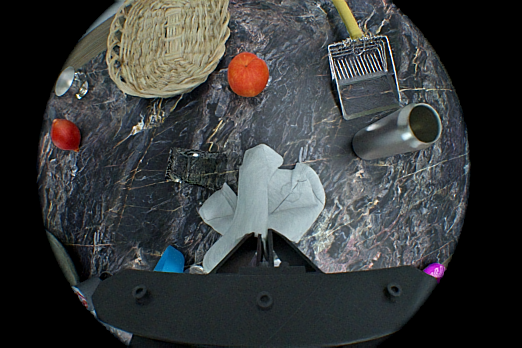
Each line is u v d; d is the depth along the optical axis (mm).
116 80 363
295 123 401
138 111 424
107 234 412
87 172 423
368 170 387
